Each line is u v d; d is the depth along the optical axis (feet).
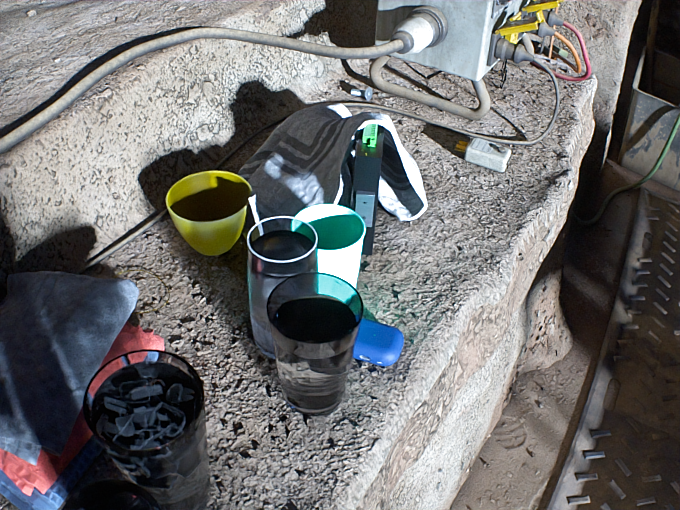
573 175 2.950
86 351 1.684
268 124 3.100
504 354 4.552
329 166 2.373
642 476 4.607
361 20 3.803
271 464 1.726
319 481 1.690
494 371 4.361
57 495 1.532
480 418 4.336
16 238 2.081
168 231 2.491
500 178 2.865
